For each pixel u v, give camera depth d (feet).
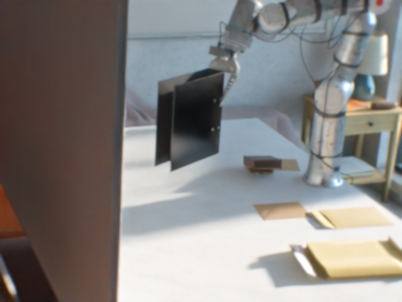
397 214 16.045
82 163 6.866
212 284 8.471
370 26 10.469
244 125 13.098
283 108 16.735
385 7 10.136
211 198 10.438
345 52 10.611
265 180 11.084
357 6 10.040
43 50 7.815
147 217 9.821
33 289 11.233
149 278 8.506
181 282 8.470
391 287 8.639
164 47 15.327
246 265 8.885
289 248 9.310
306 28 16.169
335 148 10.849
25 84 8.692
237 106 16.330
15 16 8.876
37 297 11.052
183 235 9.446
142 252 9.012
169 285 8.401
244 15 10.299
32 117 8.510
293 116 16.889
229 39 10.210
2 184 10.598
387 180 16.310
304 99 16.843
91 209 6.729
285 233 9.653
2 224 13.703
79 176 6.989
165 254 9.002
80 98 6.757
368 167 16.513
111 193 6.188
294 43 16.303
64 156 7.408
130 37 14.855
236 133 12.730
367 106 15.714
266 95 16.484
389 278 8.814
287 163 11.685
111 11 5.820
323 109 10.639
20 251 12.190
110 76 5.966
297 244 9.413
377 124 15.738
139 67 15.285
